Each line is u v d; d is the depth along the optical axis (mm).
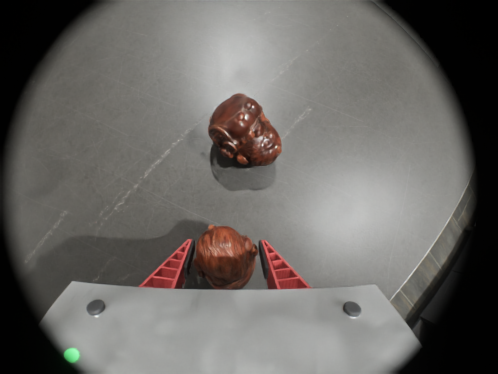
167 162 188
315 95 197
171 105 192
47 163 184
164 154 189
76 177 185
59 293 177
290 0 204
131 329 58
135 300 69
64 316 58
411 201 193
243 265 138
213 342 57
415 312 1092
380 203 192
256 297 74
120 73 192
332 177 192
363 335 58
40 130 186
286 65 198
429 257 1122
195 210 186
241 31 199
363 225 190
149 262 182
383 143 196
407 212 192
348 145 195
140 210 185
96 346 51
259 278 184
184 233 185
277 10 202
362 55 202
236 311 68
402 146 197
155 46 195
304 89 197
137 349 53
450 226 1140
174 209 186
